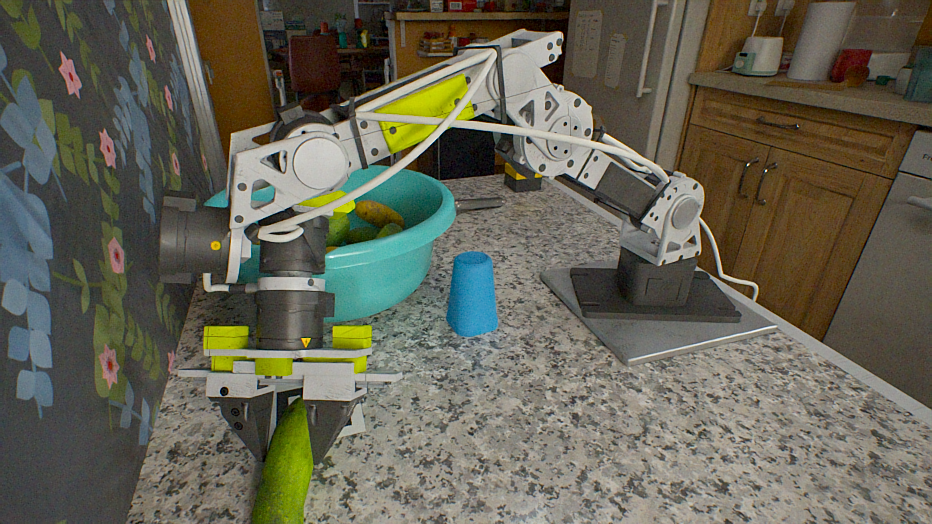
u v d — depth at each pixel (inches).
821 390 21.68
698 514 16.35
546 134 15.22
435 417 20.16
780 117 61.77
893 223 50.99
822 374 22.62
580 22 89.30
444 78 16.09
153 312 21.63
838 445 18.96
